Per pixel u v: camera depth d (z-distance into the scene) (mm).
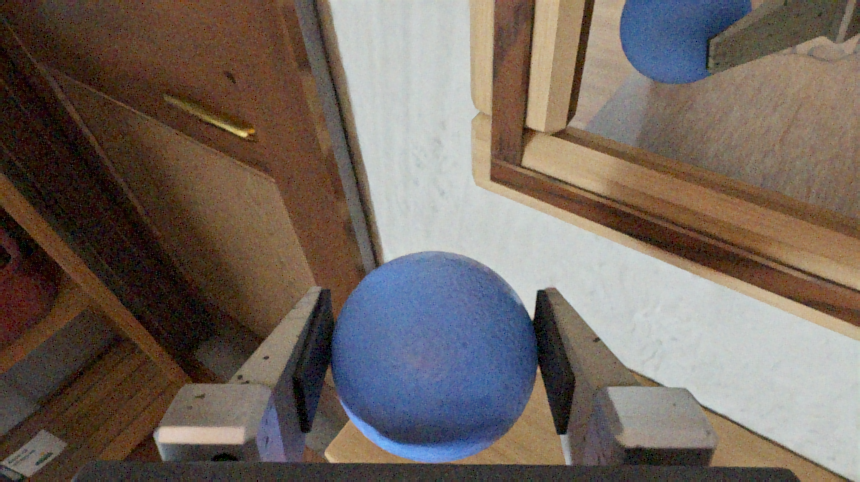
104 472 67
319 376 116
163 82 566
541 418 251
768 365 208
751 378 218
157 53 528
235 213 737
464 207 257
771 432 234
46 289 984
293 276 771
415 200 279
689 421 77
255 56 254
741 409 235
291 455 101
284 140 293
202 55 477
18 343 955
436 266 116
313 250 376
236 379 92
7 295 913
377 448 248
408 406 105
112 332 1445
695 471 67
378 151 269
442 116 223
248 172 614
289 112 270
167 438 76
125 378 1383
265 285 891
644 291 222
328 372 1039
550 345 112
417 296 110
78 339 1368
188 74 519
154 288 1292
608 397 82
